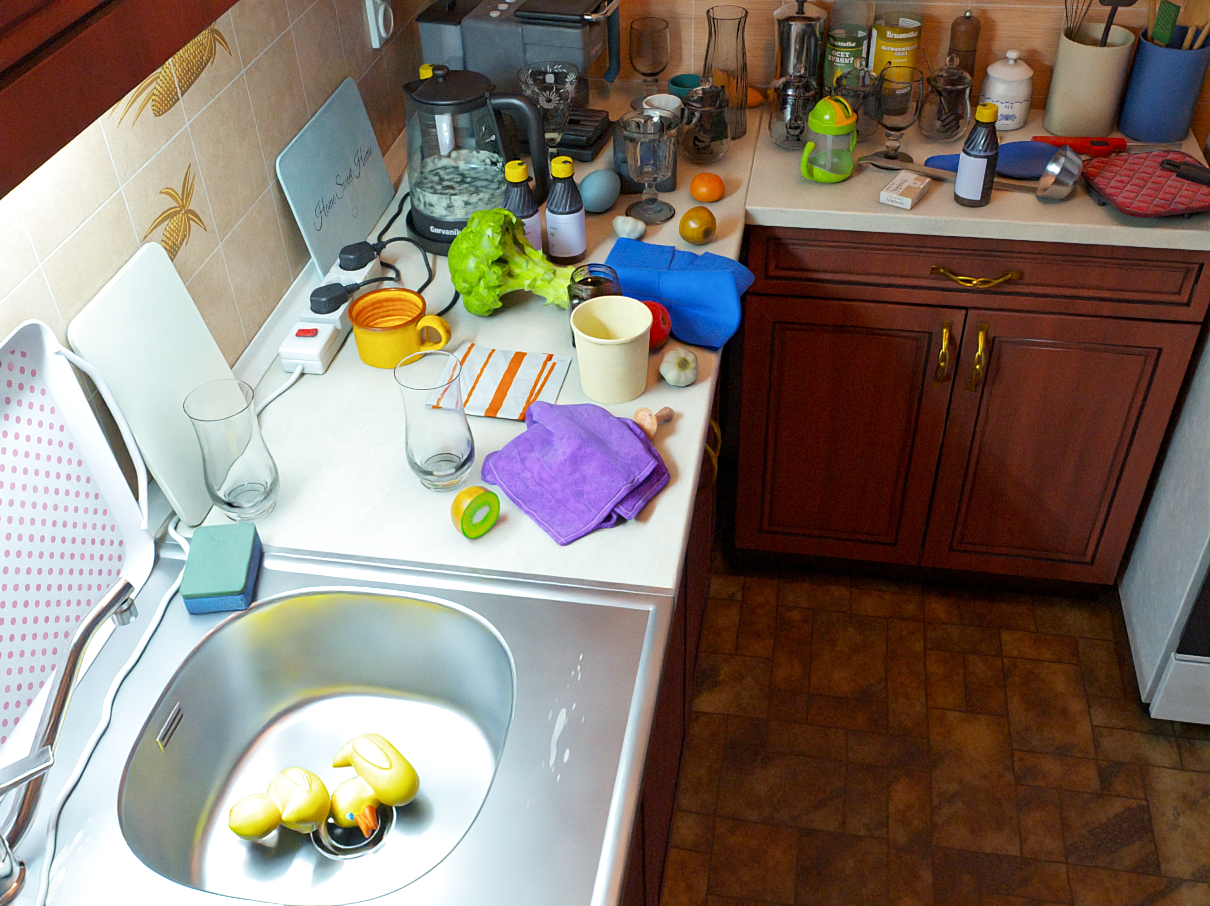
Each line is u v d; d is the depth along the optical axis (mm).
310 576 1235
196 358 1313
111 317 1188
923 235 1815
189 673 1156
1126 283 1813
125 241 1226
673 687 1678
